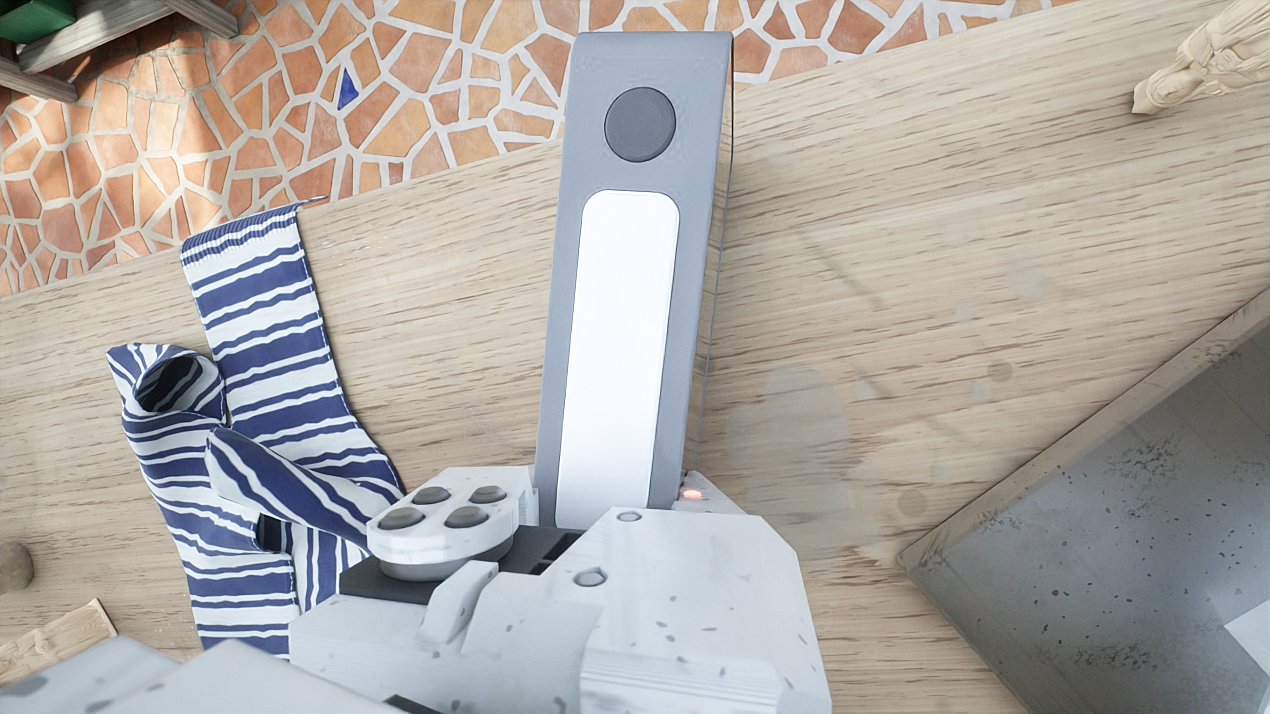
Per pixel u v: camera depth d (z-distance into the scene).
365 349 0.214
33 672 0.229
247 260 0.219
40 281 1.459
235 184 1.288
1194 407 0.143
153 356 0.220
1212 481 0.144
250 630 0.233
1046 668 0.157
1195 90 0.134
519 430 0.202
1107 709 0.154
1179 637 0.149
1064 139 0.157
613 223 0.105
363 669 0.052
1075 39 0.154
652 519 0.077
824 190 0.172
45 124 1.406
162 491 0.233
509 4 1.104
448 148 1.162
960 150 0.163
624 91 0.103
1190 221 0.152
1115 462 0.148
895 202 0.168
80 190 1.398
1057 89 0.156
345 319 0.215
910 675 0.180
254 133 1.266
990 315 0.165
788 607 0.056
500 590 0.056
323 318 0.217
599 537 0.070
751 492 0.186
